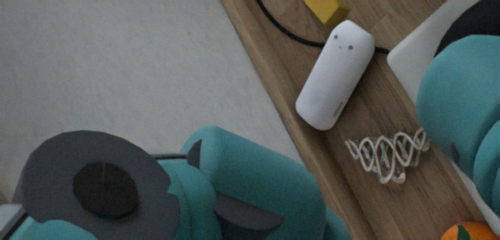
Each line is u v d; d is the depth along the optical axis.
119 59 0.489
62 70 0.434
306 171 0.092
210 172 0.078
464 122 0.082
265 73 0.619
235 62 0.617
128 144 0.073
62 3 0.485
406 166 0.492
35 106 0.393
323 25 0.602
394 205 0.531
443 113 0.088
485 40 0.089
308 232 0.084
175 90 0.514
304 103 0.568
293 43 0.637
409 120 0.519
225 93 0.565
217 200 0.076
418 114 0.099
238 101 0.572
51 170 0.062
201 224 0.072
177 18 0.596
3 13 0.428
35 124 0.383
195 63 0.564
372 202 0.551
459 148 0.084
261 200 0.080
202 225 0.072
